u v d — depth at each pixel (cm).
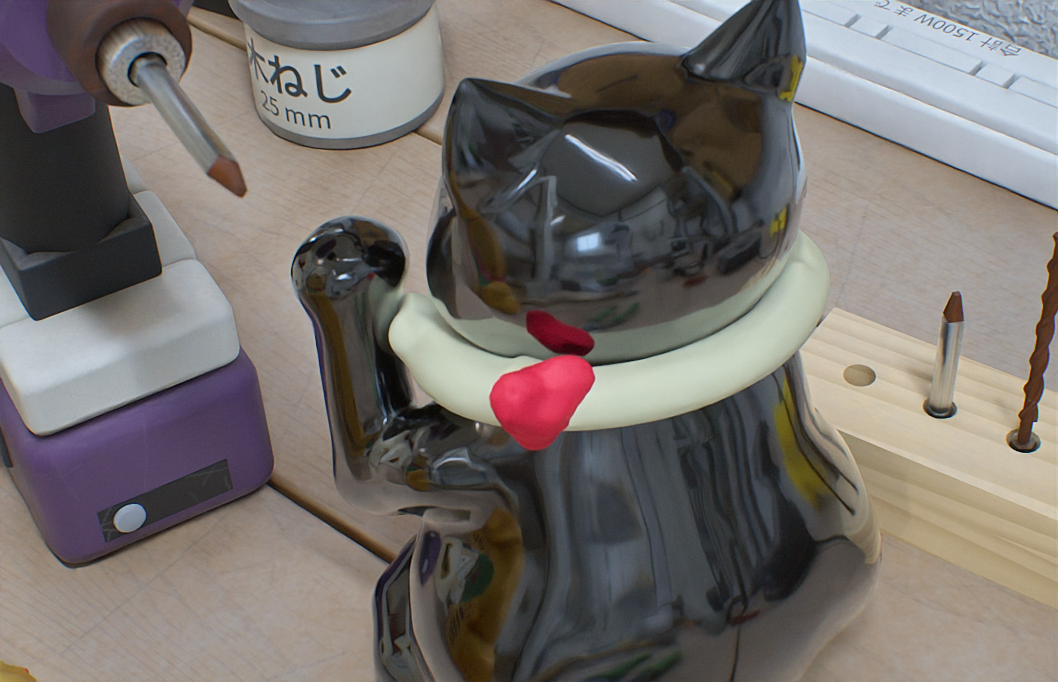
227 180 30.6
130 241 47.7
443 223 37.7
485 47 69.5
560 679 41.3
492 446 40.3
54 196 46.0
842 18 65.1
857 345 51.7
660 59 37.4
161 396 48.8
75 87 36.7
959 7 67.3
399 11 61.6
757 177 37.1
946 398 49.1
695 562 40.7
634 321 37.1
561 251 36.2
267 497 52.6
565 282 36.4
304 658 48.3
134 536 50.8
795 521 41.9
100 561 51.1
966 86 61.7
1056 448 48.4
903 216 60.9
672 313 37.2
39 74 35.8
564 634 41.0
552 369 37.5
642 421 38.1
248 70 68.9
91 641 49.0
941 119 61.8
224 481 51.2
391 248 40.1
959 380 50.5
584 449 39.8
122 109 67.4
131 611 49.7
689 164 36.2
